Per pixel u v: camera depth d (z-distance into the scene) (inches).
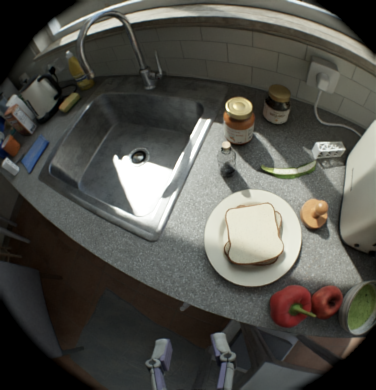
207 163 19.22
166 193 18.49
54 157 23.36
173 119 27.40
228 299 14.33
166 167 27.57
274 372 9.70
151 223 17.58
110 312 46.60
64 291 50.11
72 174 27.46
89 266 52.81
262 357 11.47
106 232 17.90
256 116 20.74
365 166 11.89
